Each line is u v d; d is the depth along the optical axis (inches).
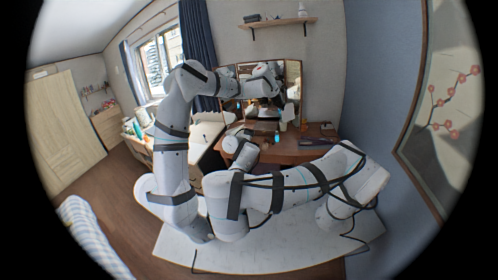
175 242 11.41
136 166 57.16
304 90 42.13
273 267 8.55
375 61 20.00
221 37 42.08
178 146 10.65
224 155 39.21
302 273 13.70
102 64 72.34
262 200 8.31
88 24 27.07
